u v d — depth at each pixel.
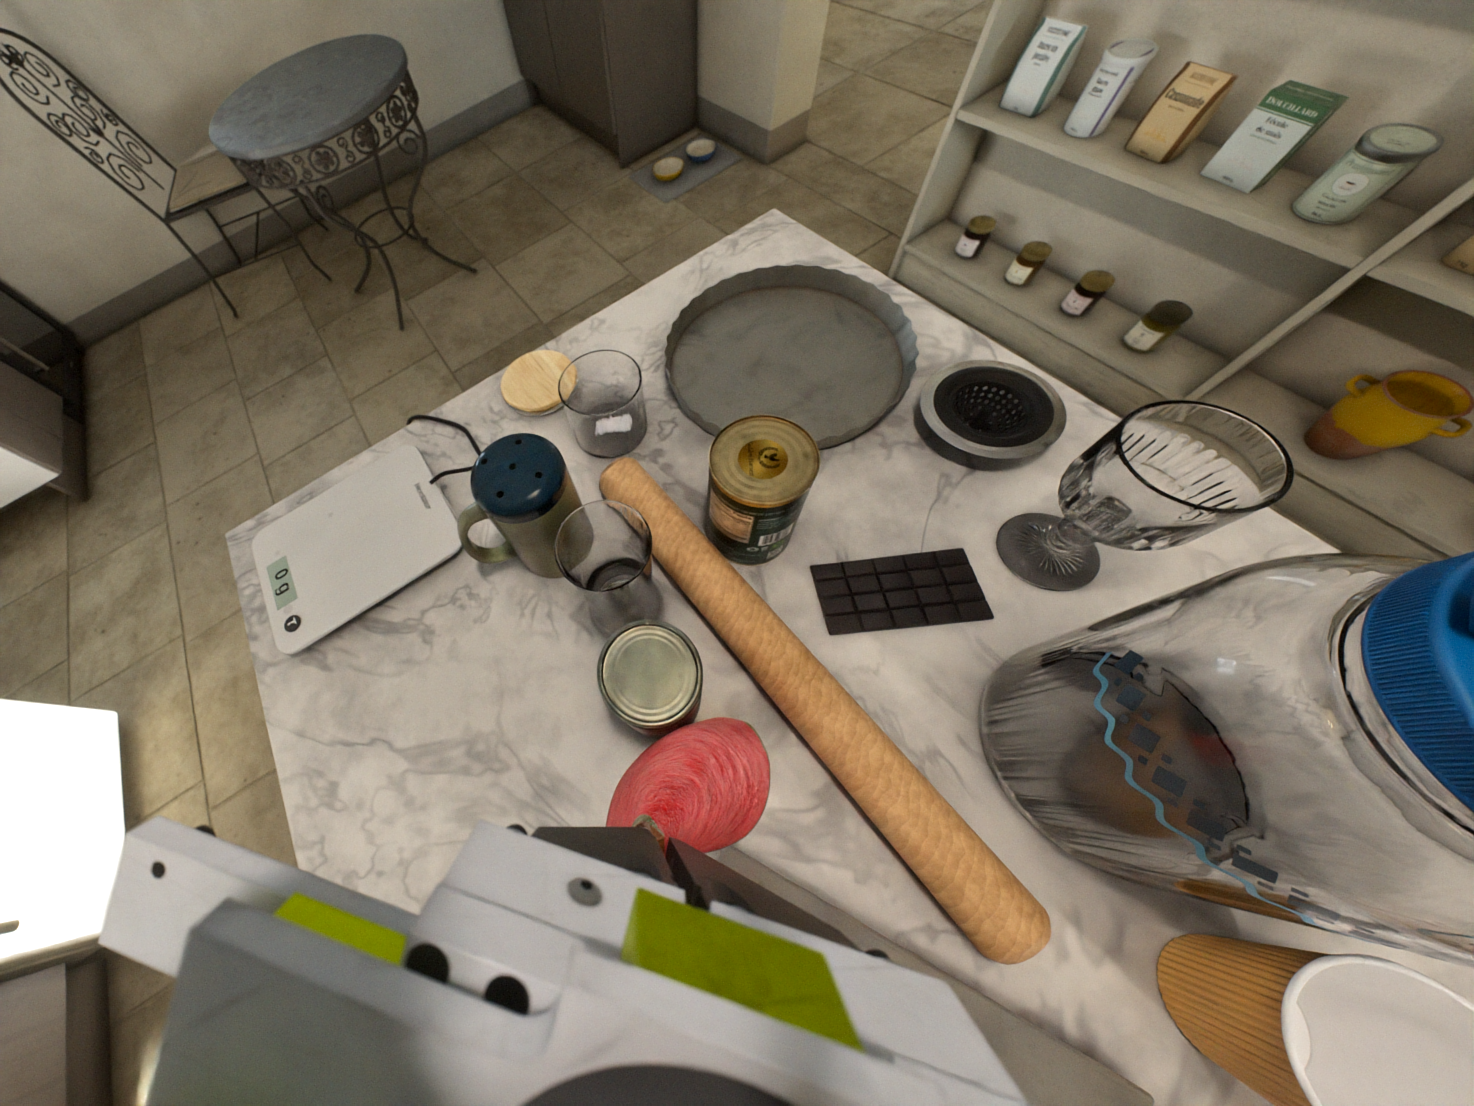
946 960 0.325
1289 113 0.921
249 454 1.996
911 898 0.342
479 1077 0.059
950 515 0.453
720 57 2.088
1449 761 0.155
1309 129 0.911
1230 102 1.045
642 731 0.363
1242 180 1.009
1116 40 1.132
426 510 0.547
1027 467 0.459
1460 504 1.023
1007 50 1.242
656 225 2.148
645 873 0.103
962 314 1.621
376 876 0.411
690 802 0.184
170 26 1.993
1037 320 1.421
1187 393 1.235
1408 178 0.921
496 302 2.123
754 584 0.459
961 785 0.364
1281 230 0.963
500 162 2.630
